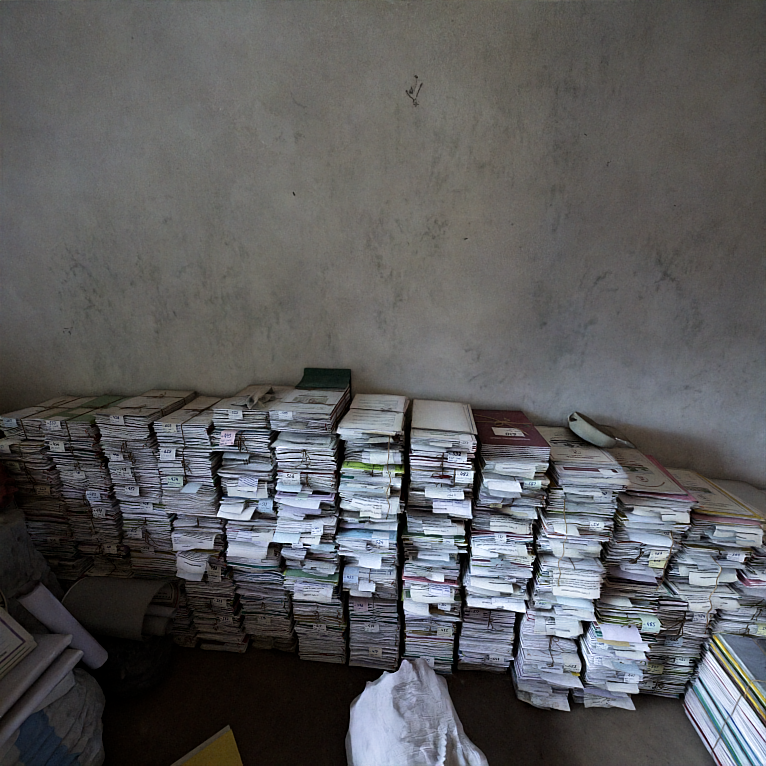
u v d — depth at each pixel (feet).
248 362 4.941
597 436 4.031
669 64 3.513
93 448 4.352
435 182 4.039
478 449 3.946
